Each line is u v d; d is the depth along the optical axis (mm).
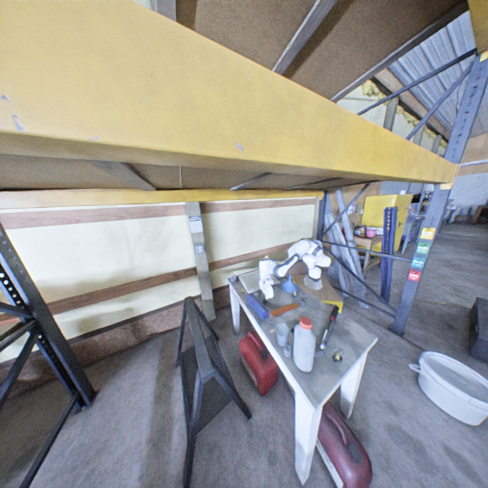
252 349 1128
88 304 1235
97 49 117
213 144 177
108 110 127
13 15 97
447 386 865
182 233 1496
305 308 940
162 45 135
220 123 175
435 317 1595
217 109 170
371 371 1138
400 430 842
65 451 848
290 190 1597
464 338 1346
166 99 145
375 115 2811
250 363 1074
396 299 1914
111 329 1363
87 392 1045
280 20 703
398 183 3801
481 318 1294
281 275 894
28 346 769
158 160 184
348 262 1870
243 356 1176
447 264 2757
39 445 877
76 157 158
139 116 138
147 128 143
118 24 120
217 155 183
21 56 101
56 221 1039
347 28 754
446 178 886
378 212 2861
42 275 1066
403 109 3305
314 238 2610
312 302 992
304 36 763
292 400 1001
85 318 1248
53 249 1065
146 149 150
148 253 1381
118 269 1290
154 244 1389
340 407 929
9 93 102
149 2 1035
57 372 919
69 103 116
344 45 836
